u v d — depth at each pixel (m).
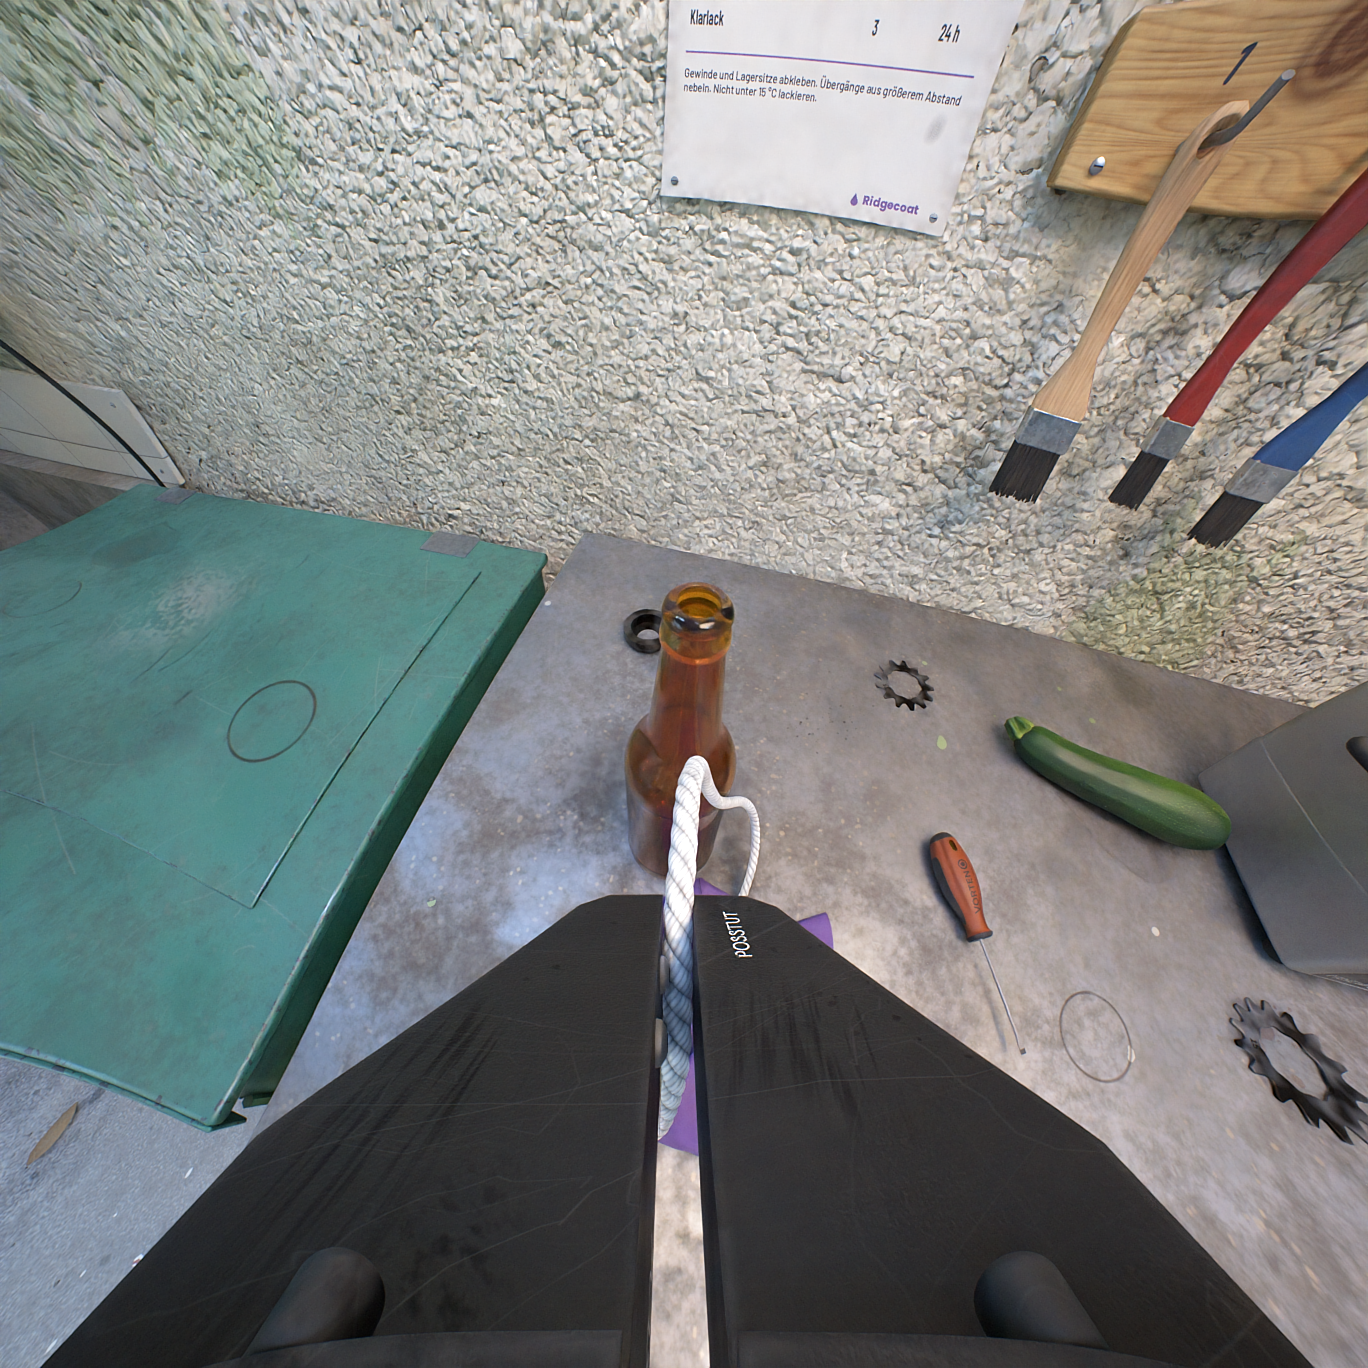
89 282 0.452
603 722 0.406
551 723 0.402
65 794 0.299
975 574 0.491
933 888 0.335
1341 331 0.273
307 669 0.396
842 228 0.311
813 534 0.508
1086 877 0.342
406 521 0.632
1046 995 0.288
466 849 0.330
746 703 0.429
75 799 0.298
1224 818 0.321
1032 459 0.345
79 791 0.302
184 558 0.480
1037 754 0.383
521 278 0.381
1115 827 0.370
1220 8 0.201
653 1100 0.051
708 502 0.512
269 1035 0.236
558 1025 0.051
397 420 0.516
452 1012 0.052
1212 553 0.399
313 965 0.275
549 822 0.349
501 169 0.321
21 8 0.320
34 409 0.609
